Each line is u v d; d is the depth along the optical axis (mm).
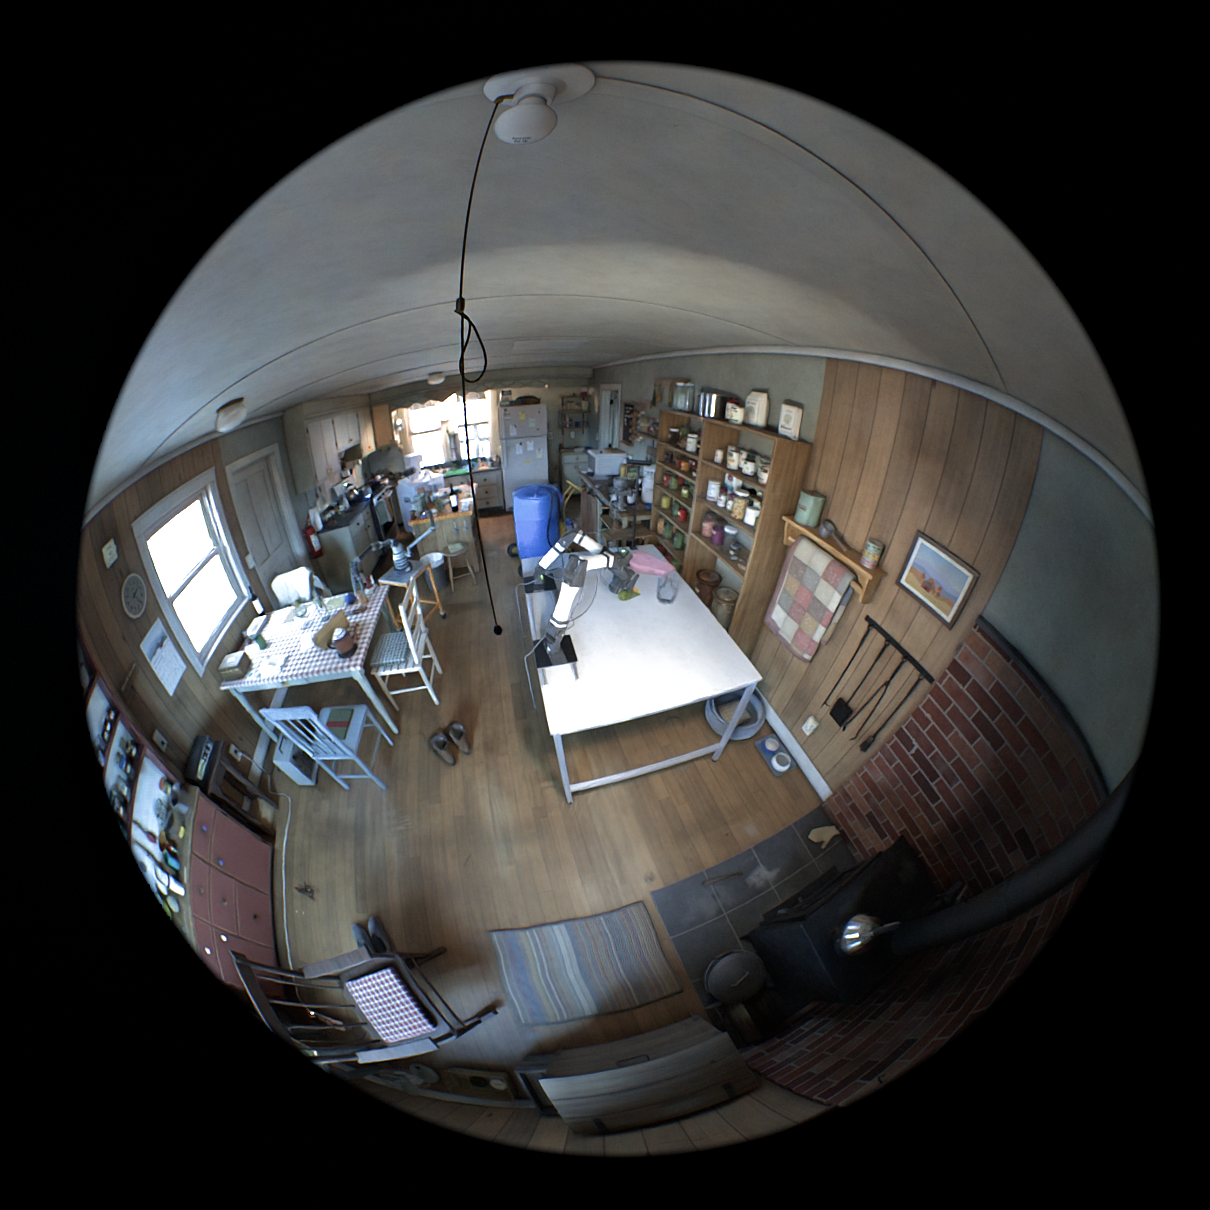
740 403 1977
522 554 3781
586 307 1158
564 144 118
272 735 1590
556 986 884
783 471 1562
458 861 1393
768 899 1261
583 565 1420
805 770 1908
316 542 2779
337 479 3465
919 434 899
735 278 643
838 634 1609
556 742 1332
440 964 858
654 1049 446
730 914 1220
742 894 1309
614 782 1916
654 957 1044
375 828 1417
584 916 1236
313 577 2162
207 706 967
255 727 1487
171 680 630
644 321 1421
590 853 1539
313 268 212
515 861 1455
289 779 1449
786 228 292
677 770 1993
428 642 2317
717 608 2395
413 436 4700
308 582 2079
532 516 3451
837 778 1631
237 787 983
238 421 775
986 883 432
